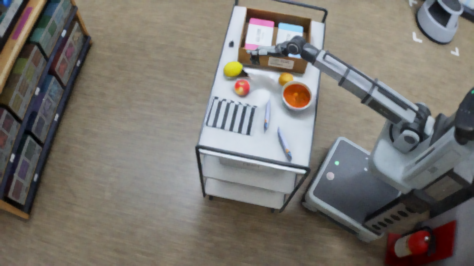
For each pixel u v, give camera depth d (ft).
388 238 8.188
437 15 9.894
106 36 10.143
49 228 8.204
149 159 8.874
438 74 9.929
